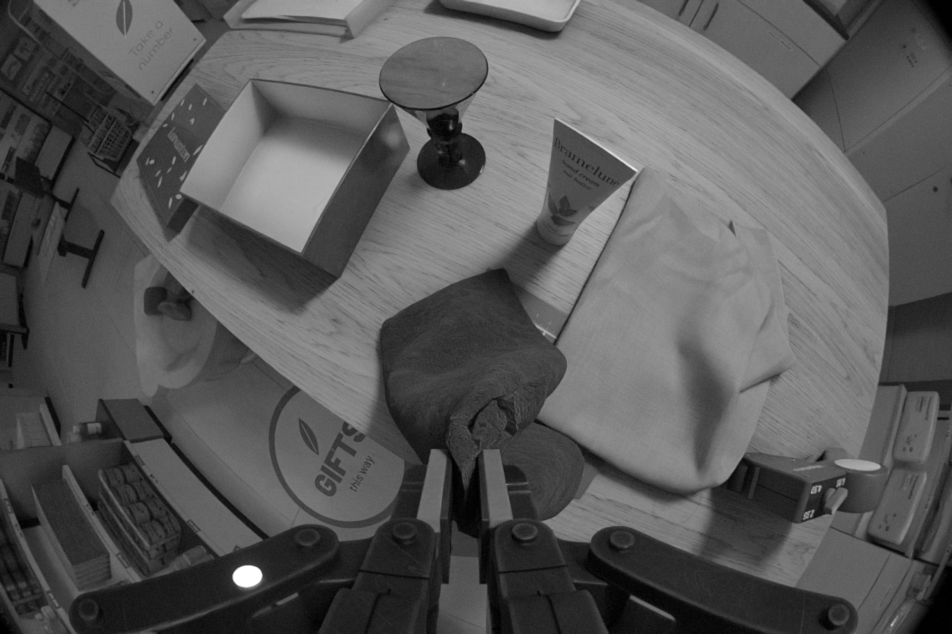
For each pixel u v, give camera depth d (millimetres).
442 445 115
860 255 266
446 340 235
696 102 315
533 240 304
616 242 282
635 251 282
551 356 204
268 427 1180
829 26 333
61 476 528
